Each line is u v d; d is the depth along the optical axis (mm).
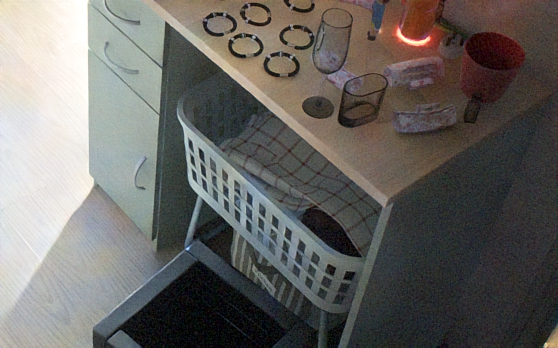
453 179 1839
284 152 2304
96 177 2794
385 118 1832
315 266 2060
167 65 2232
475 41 1854
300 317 2409
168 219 2640
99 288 2634
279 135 2317
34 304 2604
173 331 2423
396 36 1989
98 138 2671
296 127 1841
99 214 2807
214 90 2339
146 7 2166
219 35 1995
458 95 1870
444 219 1943
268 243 2195
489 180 1962
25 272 2675
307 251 2056
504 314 2273
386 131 1810
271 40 1989
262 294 2231
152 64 2250
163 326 2358
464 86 1855
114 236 2752
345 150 1779
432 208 1865
